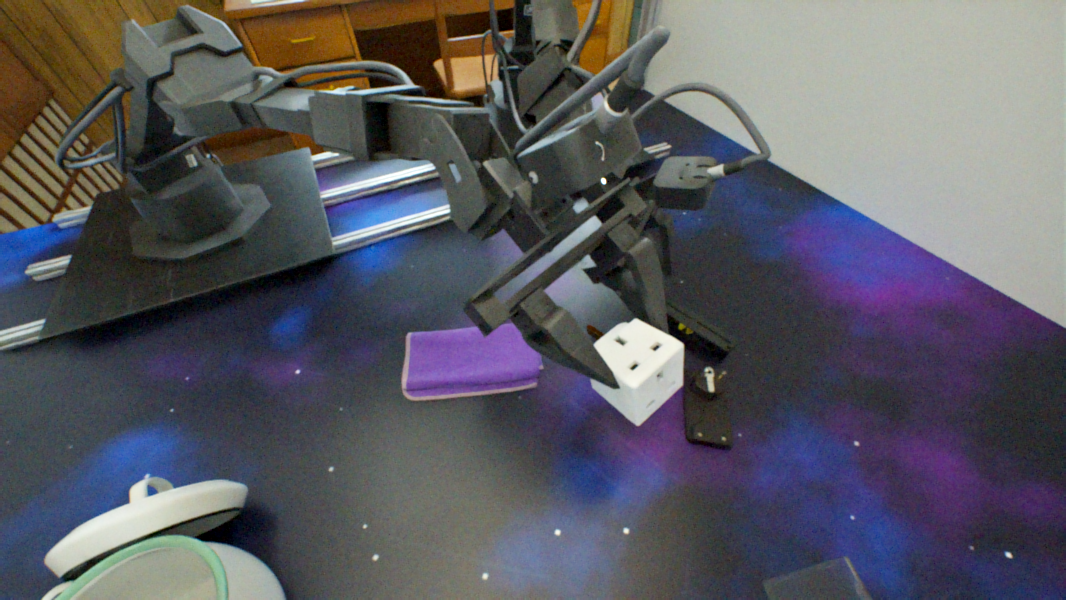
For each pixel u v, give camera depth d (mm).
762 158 322
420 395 486
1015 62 486
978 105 524
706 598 351
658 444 440
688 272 610
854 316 546
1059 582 352
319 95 280
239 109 367
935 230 606
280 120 347
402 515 401
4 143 1349
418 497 412
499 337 529
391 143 292
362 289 609
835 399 468
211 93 366
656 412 464
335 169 839
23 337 549
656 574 363
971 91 525
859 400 466
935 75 550
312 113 288
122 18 1894
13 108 1450
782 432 444
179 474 436
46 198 1468
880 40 590
